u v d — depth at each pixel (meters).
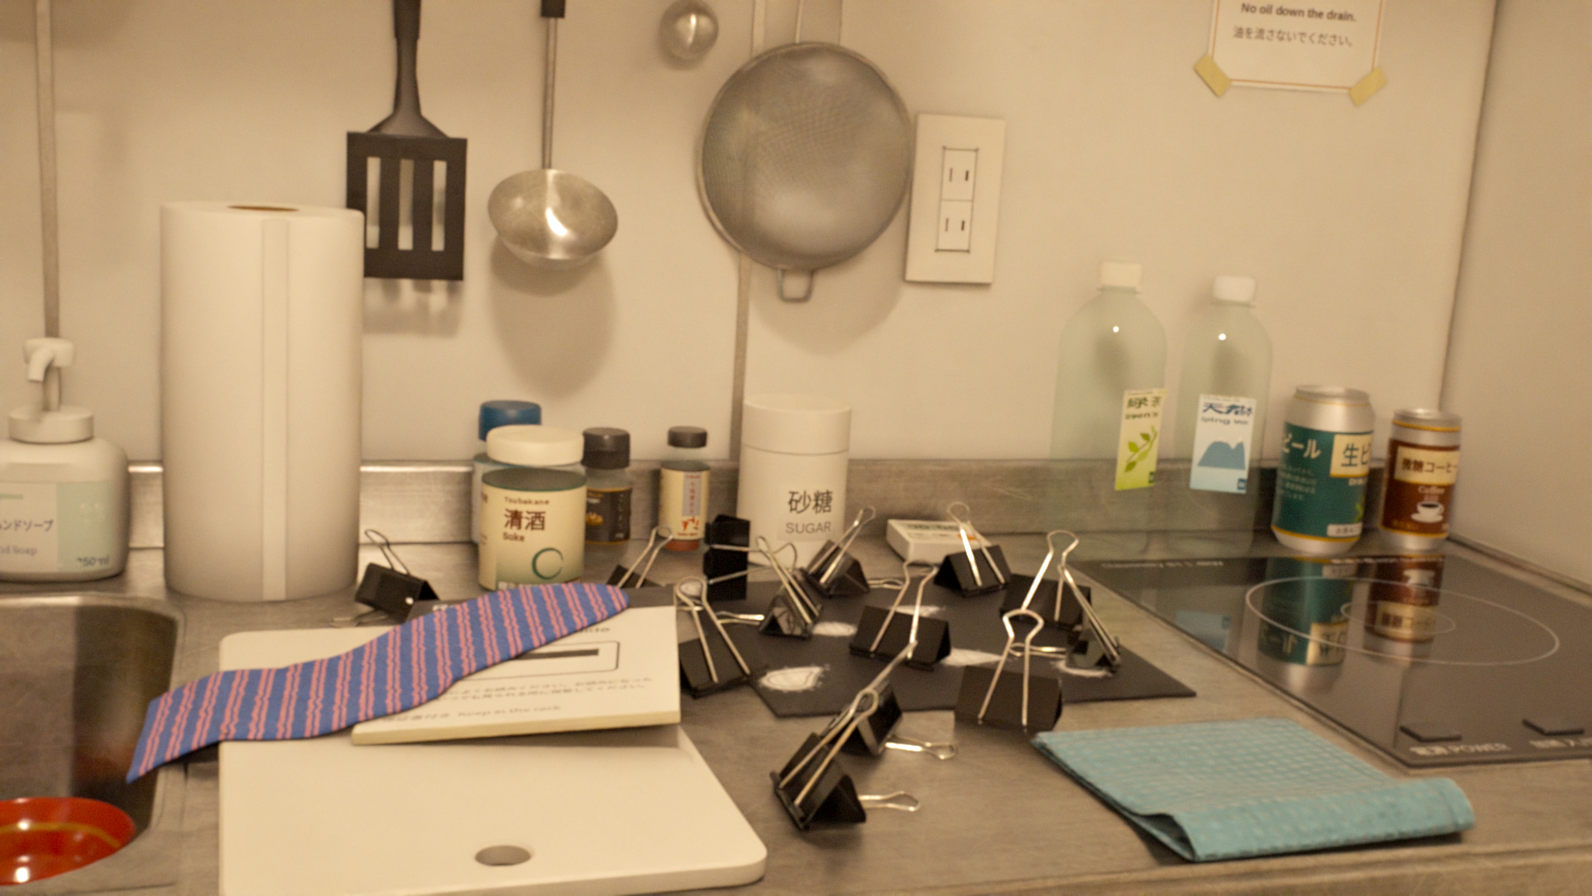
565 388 1.196
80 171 1.076
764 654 0.974
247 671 0.857
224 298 0.982
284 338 0.991
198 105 1.089
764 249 1.191
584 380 1.199
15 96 1.057
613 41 1.158
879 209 1.159
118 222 1.089
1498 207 1.360
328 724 0.788
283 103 1.103
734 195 1.160
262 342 0.988
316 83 1.107
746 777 0.799
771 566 1.082
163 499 1.040
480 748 0.785
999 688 0.890
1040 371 1.305
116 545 1.044
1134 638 1.060
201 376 0.993
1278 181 1.333
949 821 0.764
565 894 0.662
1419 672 1.016
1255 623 1.096
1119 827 0.770
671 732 0.820
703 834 0.707
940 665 0.975
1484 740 0.906
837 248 1.236
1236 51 1.298
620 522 1.158
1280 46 1.309
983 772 0.824
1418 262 1.386
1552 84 1.306
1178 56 1.286
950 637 1.029
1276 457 1.384
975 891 0.693
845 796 0.776
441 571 1.109
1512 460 1.344
